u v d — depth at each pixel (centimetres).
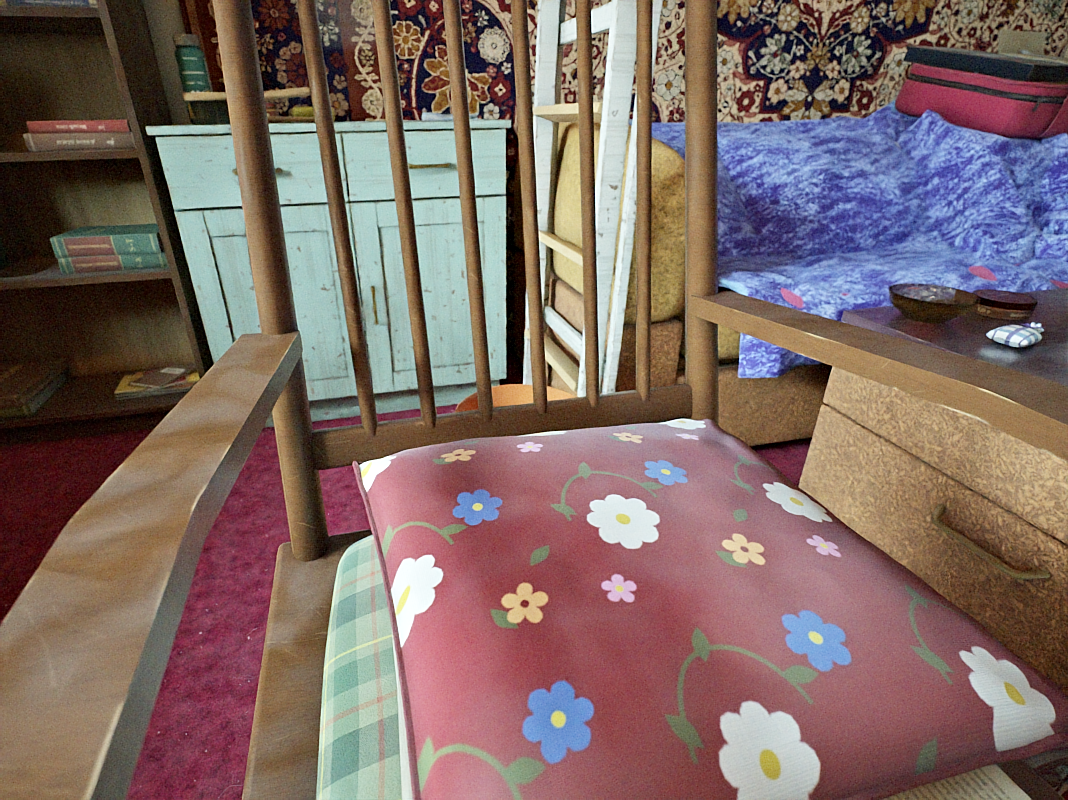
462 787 25.2
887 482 97.1
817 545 37.2
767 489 43.4
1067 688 74.2
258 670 90.9
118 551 23.0
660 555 35.6
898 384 40.1
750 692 28.5
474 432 58.3
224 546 117.5
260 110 48.2
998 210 152.1
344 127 130.1
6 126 145.8
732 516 39.0
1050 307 101.1
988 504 81.2
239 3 46.2
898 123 177.1
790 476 136.9
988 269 134.6
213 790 74.7
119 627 19.6
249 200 48.9
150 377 166.6
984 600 83.4
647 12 54.2
